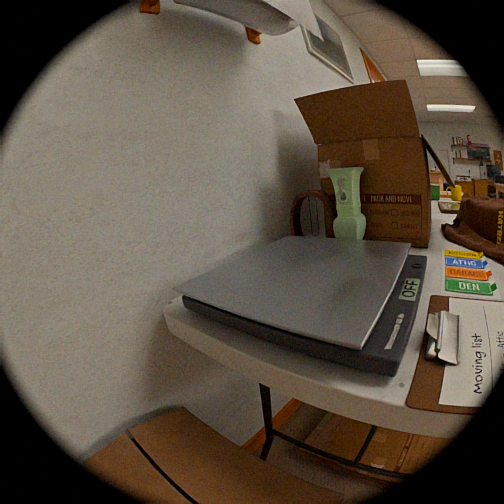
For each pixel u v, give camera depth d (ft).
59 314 1.011
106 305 1.240
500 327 0.585
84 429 1.012
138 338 1.399
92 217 1.152
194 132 1.595
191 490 0.754
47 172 0.908
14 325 0.779
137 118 1.263
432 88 8.163
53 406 0.881
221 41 1.622
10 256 0.781
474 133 13.077
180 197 1.579
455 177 16.019
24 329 0.828
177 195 1.560
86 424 1.034
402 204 1.716
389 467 1.507
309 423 2.707
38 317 0.907
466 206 1.648
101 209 1.189
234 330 1.107
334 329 0.736
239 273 1.354
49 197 0.941
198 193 1.683
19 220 0.814
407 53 5.336
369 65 5.933
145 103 1.280
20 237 0.826
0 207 0.709
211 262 1.818
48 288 0.966
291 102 2.438
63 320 1.028
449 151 15.626
